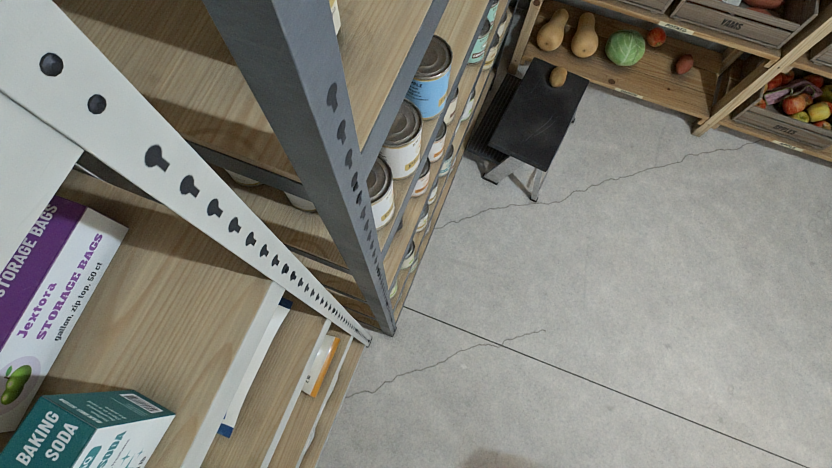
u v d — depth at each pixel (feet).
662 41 6.274
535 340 5.608
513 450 5.238
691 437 5.300
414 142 2.009
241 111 1.229
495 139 5.433
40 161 0.596
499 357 5.543
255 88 0.770
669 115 6.570
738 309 5.749
